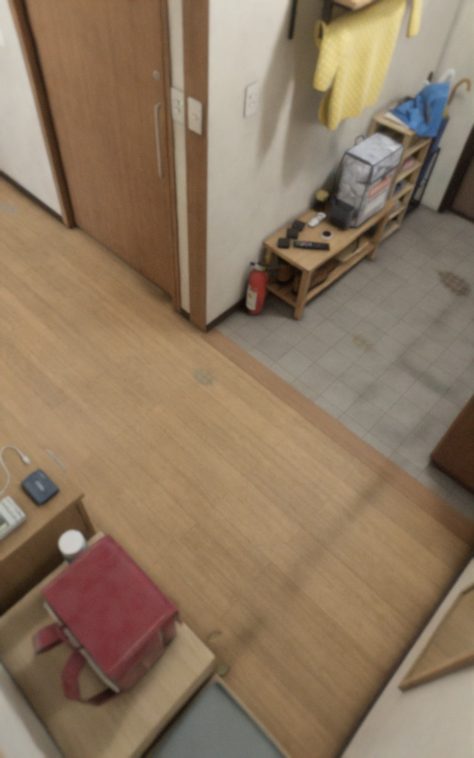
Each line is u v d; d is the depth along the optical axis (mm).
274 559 2382
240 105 2230
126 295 3323
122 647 1232
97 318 3199
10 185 3952
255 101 2273
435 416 2873
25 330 3120
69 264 3469
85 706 1444
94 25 2364
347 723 2024
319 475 2636
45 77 2892
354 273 3525
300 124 2636
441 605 2223
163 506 2508
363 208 3020
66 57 2650
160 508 2502
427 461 2707
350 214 3004
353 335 3197
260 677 2103
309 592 2304
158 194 2770
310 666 2133
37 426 2739
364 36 2266
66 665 1234
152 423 2776
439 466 2659
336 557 2398
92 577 1323
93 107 2734
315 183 3098
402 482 2628
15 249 3535
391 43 2418
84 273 3425
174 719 1713
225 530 2451
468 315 3334
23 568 1591
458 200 3914
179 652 1531
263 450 2706
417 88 3353
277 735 1993
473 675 1239
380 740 1587
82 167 3172
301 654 2158
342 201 3050
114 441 2704
